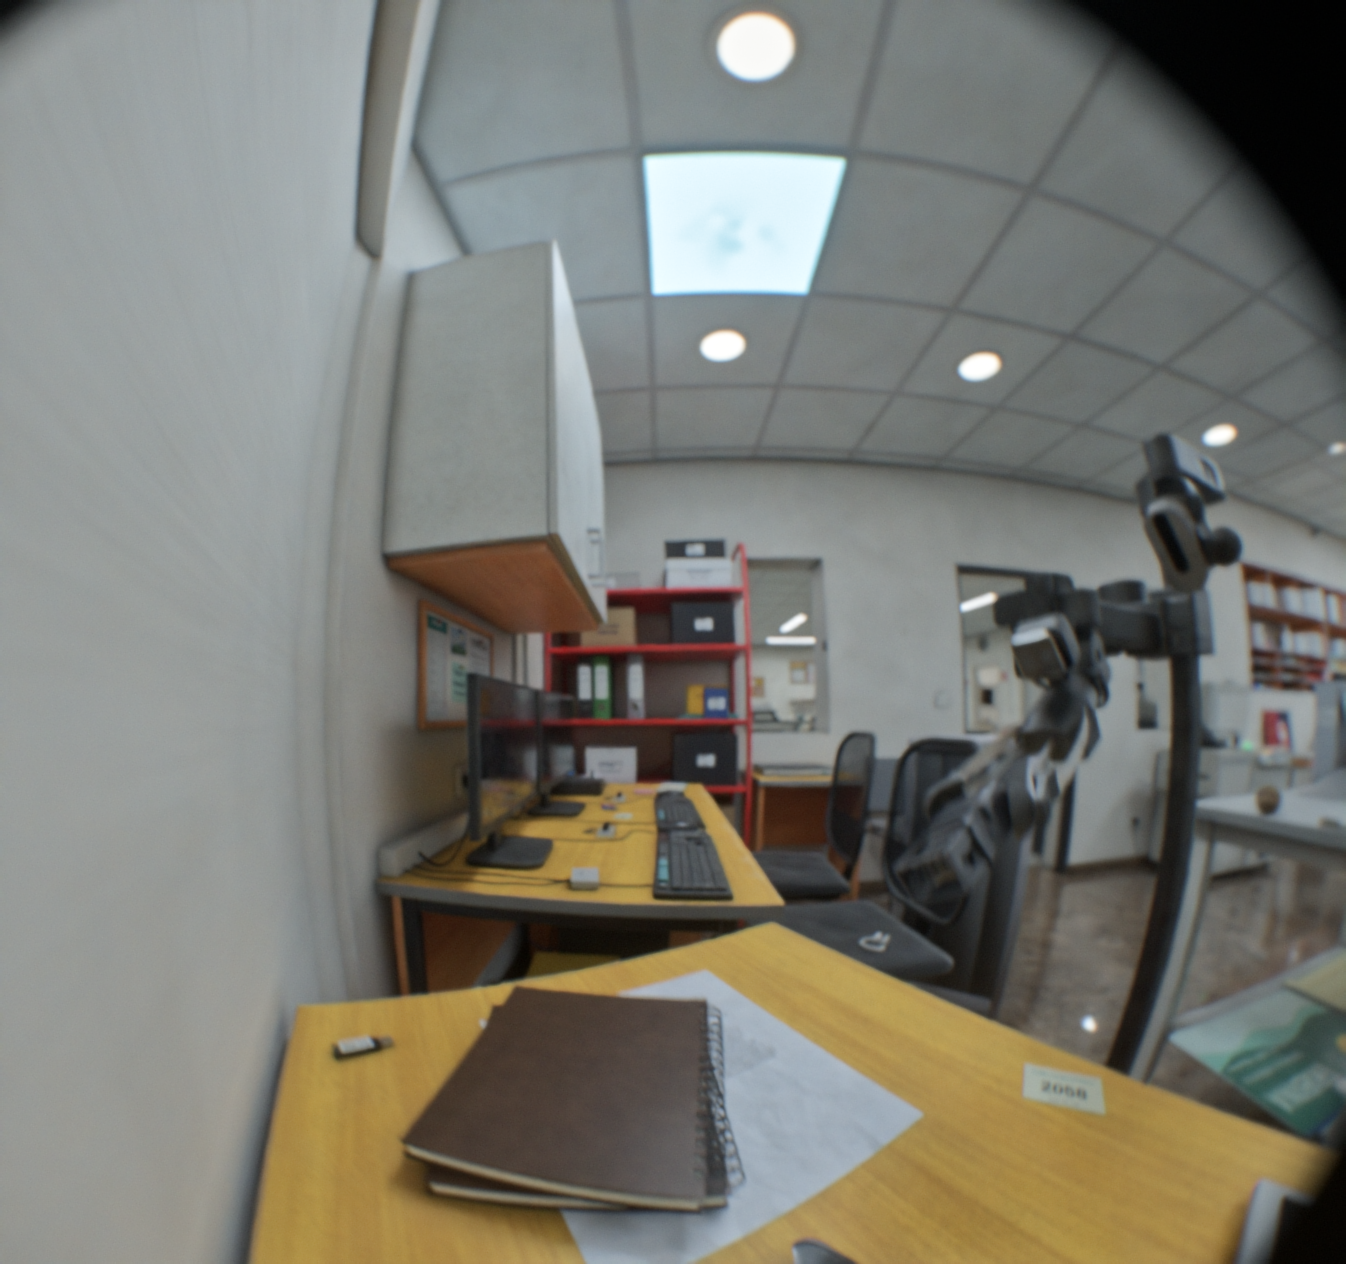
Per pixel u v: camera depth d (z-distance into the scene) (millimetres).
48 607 127
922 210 794
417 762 1088
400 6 240
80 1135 100
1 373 77
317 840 731
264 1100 318
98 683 166
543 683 2376
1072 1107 204
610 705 2418
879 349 1478
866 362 1578
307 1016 434
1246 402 741
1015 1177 172
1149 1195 103
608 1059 341
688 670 2693
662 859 961
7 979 91
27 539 110
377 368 831
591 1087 309
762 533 2580
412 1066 374
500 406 856
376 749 917
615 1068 329
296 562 646
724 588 2167
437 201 963
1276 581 1725
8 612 105
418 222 888
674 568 2240
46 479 113
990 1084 264
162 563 223
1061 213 580
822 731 2656
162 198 117
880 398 1803
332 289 589
